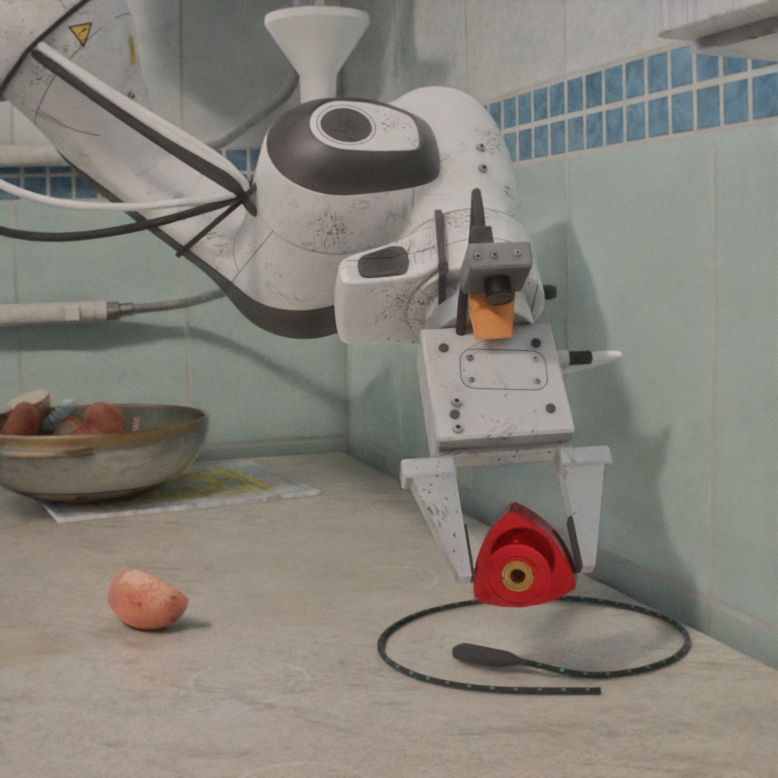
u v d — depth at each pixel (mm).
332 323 824
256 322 825
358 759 560
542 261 961
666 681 657
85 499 1118
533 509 1005
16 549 984
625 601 816
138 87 816
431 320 728
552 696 639
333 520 1091
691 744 567
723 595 744
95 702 634
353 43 1017
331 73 1018
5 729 592
